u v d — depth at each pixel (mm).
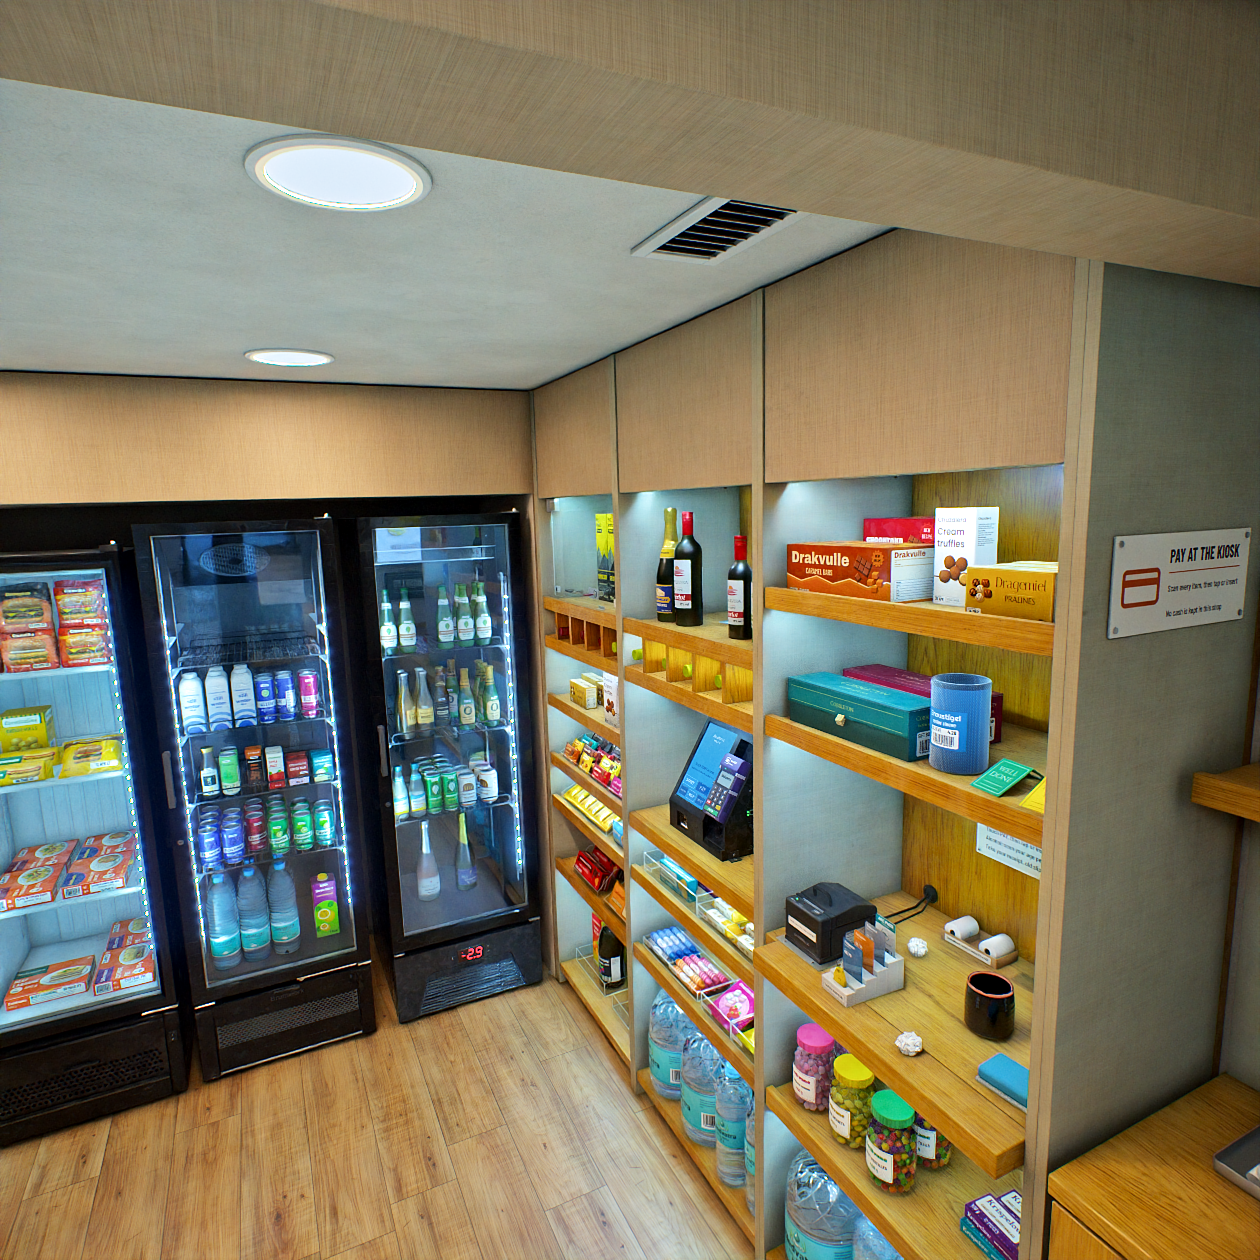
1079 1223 1041
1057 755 1024
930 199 614
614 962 2811
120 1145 2318
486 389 2664
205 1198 2129
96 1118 2426
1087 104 577
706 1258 1917
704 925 1970
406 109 454
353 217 1094
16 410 2108
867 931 1511
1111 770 1045
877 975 1460
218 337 1791
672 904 2094
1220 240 737
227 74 413
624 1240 1971
